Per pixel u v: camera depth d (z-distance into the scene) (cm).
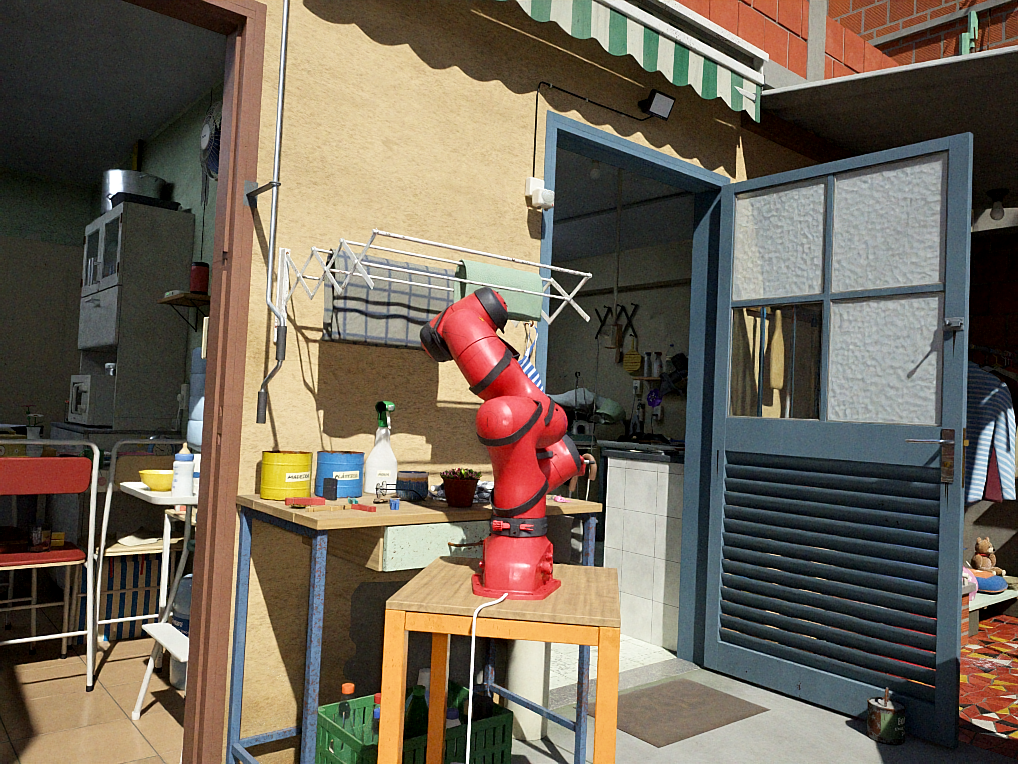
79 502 359.1
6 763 223.0
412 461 246.3
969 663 363.6
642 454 380.8
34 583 316.4
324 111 227.6
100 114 428.6
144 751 234.4
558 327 806.0
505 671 269.8
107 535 328.2
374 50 238.0
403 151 244.5
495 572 153.8
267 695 216.6
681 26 312.1
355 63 234.0
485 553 159.6
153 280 379.0
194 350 292.5
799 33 372.9
